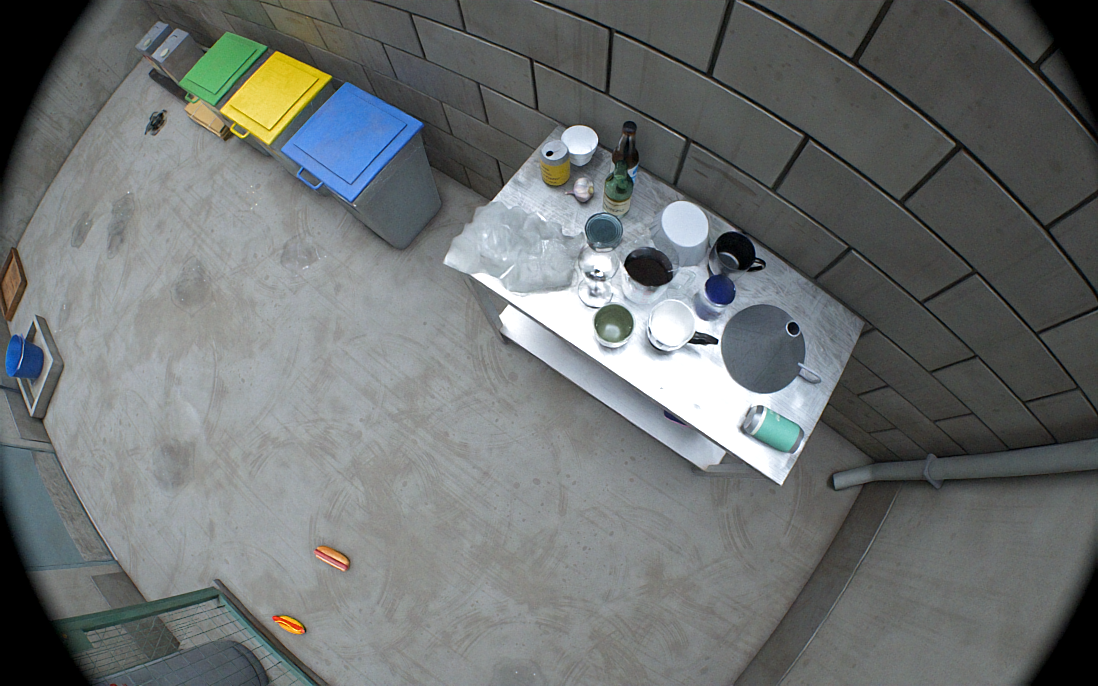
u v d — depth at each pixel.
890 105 0.578
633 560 1.735
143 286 2.060
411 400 1.890
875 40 0.503
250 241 2.078
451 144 1.767
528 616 1.696
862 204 0.799
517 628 1.685
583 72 0.987
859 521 1.609
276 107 1.575
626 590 1.709
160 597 1.692
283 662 1.550
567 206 1.175
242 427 1.880
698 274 1.128
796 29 0.586
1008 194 0.523
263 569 1.741
